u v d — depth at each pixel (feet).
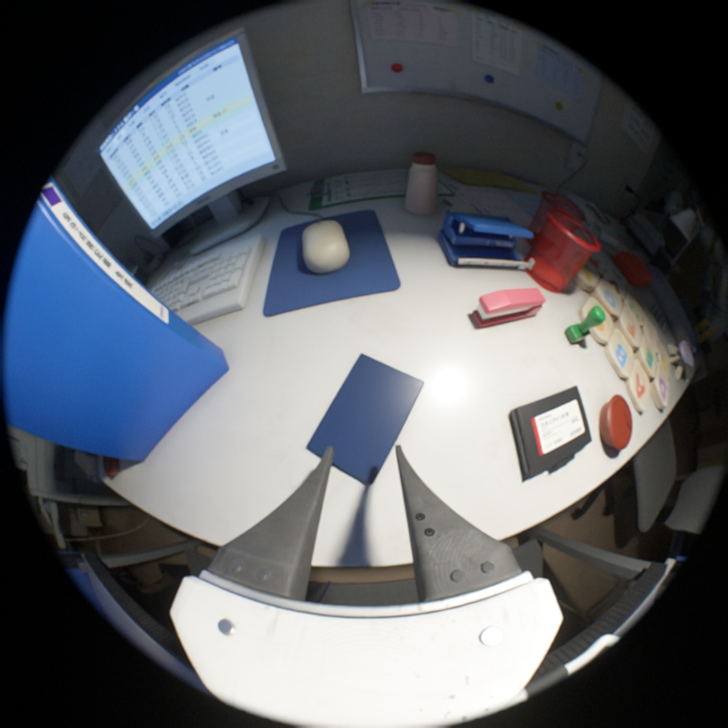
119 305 0.251
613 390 0.514
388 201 1.105
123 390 0.359
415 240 0.903
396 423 0.563
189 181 0.718
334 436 0.561
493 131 0.981
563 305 0.698
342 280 0.811
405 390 0.598
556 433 0.462
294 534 0.196
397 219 0.996
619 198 0.999
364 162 1.412
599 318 0.465
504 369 0.615
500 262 0.746
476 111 0.822
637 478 0.837
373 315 0.737
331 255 0.760
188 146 0.491
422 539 0.190
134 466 0.541
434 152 1.311
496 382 0.601
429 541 0.185
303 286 0.820
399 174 1.322
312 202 1.186
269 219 1.178
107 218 0.597
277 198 1.358
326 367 0.672
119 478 0.502
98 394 0.273
